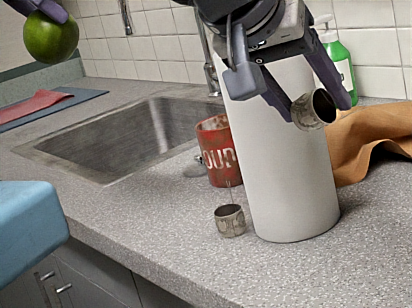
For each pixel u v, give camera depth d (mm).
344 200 825
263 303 637
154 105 1674
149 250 809
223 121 1000
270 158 712
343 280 645
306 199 730
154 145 1692
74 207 1018
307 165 720
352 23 1211
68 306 1379
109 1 1935
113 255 887
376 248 691
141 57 1907
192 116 1571
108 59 2088
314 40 541
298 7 516
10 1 779
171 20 1702
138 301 1001
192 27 1636
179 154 1163
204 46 1494
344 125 910
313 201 734
